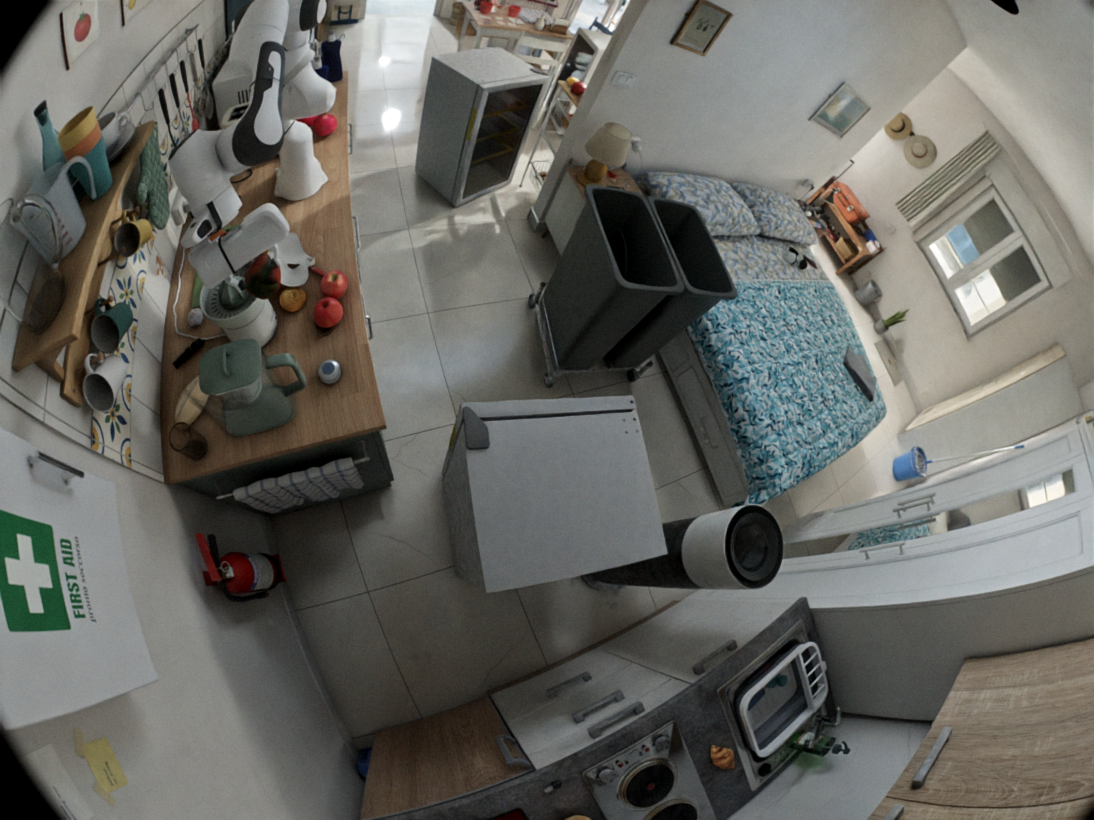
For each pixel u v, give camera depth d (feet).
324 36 8.549
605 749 2.514
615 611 5.734
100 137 0.663
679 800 2.414
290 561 4.363
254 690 2.200
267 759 1.725
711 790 2.566
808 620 3.630
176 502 2.177
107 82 0.717
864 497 8.888
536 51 9.827
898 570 3.346
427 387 5.979
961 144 7.399
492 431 3.189
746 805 2.550
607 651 4.806
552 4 8.124
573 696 3.734
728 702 2.979
